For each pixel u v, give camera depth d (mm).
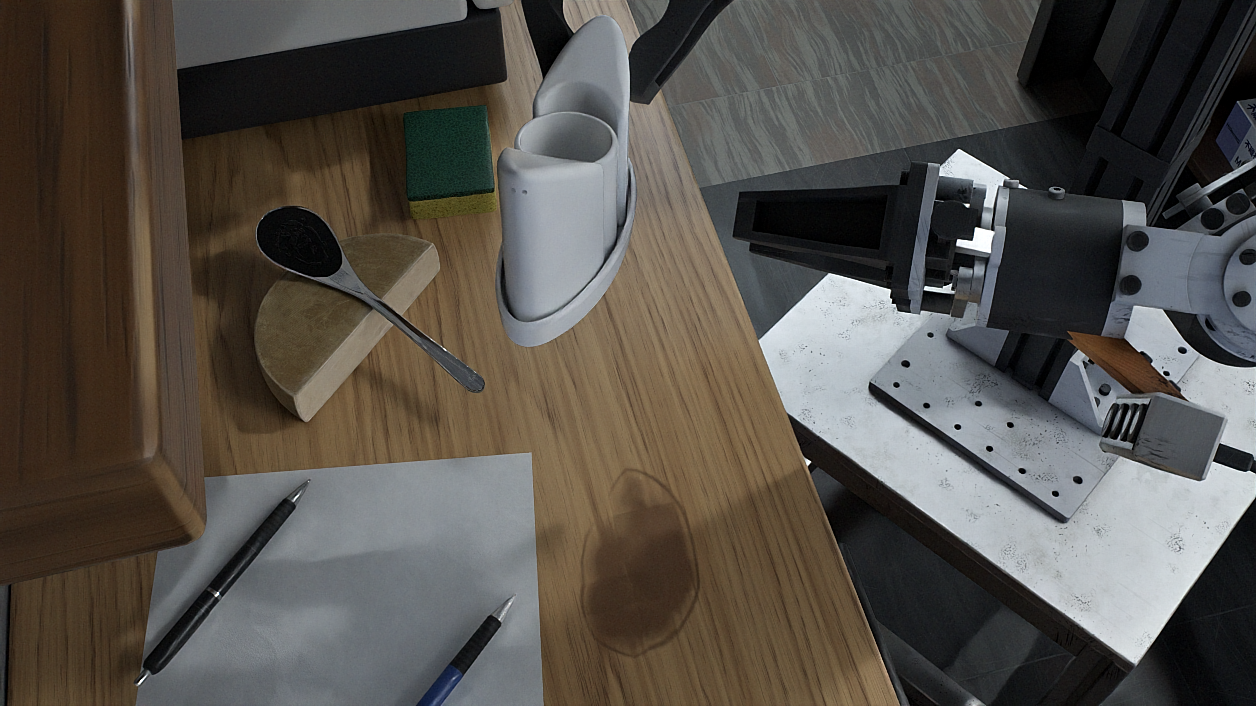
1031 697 1500
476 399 742
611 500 702
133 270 148
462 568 679
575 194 476
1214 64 830
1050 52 2033
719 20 2208
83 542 142
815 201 471
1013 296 464
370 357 760
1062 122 2056
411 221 823
